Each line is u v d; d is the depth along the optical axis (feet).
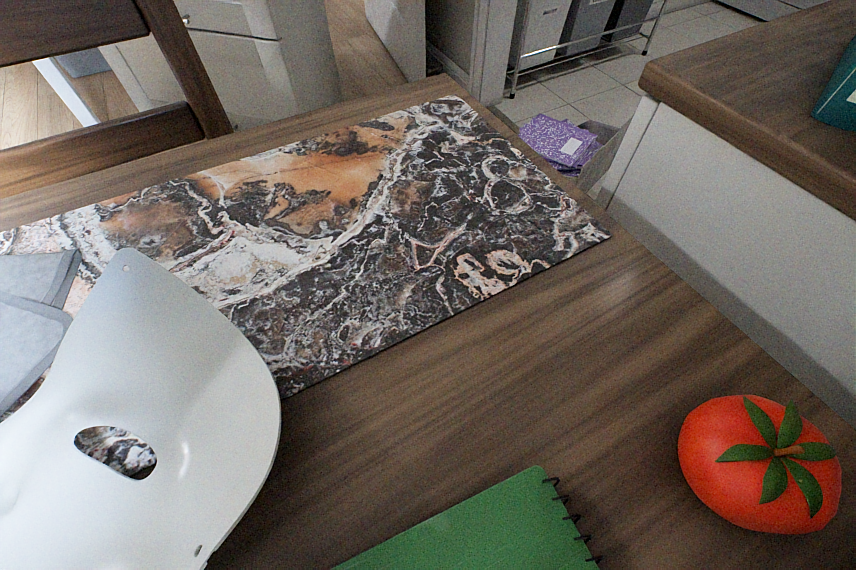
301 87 4.643
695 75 1.039
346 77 6.094
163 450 0.633
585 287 0.845
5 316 0.771
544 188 1.016
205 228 0.925
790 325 1.053
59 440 0.592
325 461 0.641
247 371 0.664
